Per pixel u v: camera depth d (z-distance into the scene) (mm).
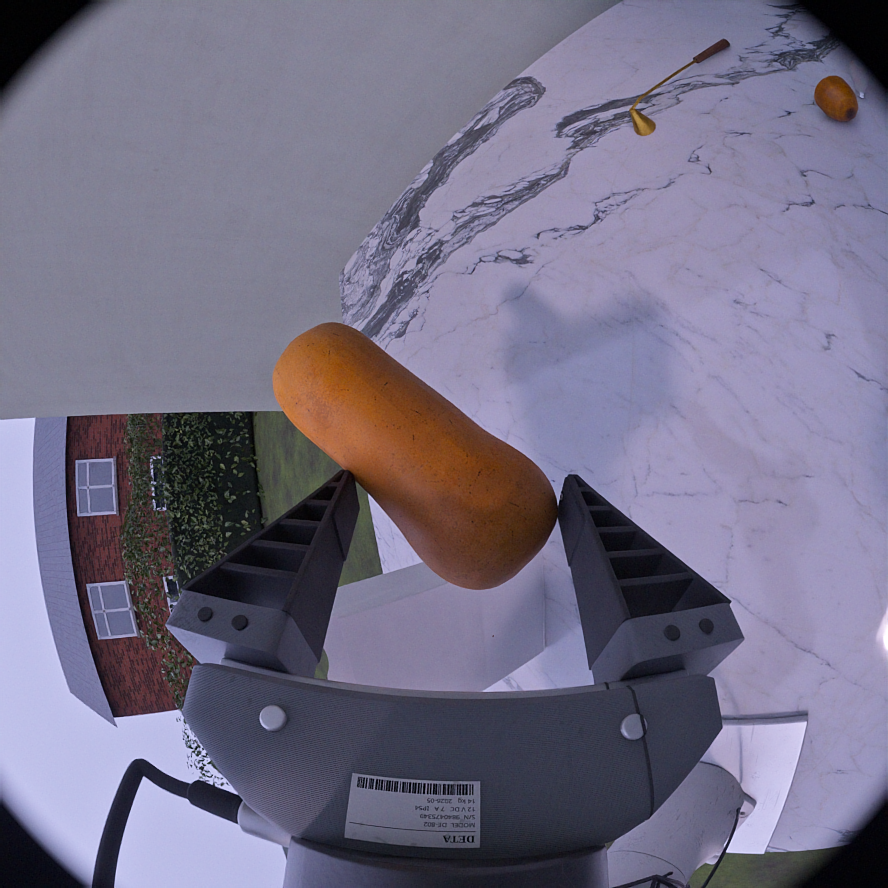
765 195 213
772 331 241
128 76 237
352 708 59
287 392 134
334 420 130
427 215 616
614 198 347
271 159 590
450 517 120
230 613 77
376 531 794
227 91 384
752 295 251
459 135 535
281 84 415
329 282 1111
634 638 73
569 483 132
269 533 107
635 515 365
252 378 1665
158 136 405
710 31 164
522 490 122
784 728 189
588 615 101
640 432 359
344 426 129
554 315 433
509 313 488
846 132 105
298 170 646
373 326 771
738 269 257
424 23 348
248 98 419
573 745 51
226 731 51
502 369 504
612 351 378
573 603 426
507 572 122
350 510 134
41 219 389
